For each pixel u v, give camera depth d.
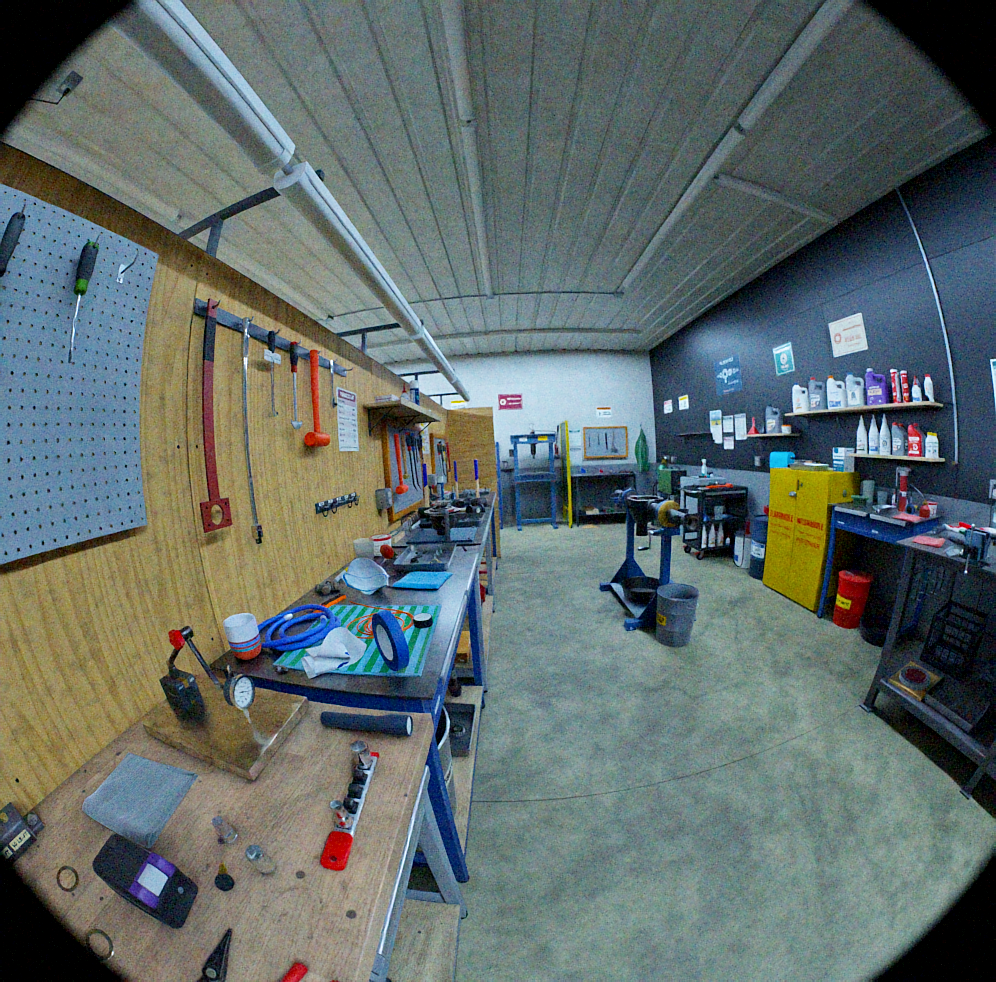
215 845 0.199
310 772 0.372
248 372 0.824
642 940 0.417
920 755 0.510
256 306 0.820
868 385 1.619
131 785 0.214
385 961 0.171
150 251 0.385
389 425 2.059
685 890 0.556
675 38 0.555
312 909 0.163
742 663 1.747
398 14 0.504
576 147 1.487
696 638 2.153
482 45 0.748
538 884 0.698
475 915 0.584
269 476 0.942
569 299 3.983
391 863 0.253
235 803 0.277
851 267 1.549
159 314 0.475
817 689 1.289
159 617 0.487
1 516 0.153
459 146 1.483
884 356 1.495
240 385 0.794
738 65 0.581
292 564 1.036
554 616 2.787
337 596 1.045
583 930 0.499
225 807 0.264
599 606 2.894
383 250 2.600
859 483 1.930
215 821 0.217
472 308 4.185
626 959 0.363
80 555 0.318
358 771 0.371
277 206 1.672
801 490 2.258
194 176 1.071
